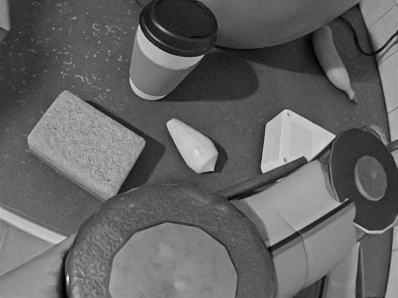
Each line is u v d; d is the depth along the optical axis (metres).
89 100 0.290
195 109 0.329
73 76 0.292
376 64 0.549
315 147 0.317
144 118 0.304
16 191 0.236
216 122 0.332
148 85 0.278
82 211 0.253
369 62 0.535
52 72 0.285
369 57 0.545
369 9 0.601
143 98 0.312
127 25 0.338
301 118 0.324
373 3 0.584
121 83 0.309
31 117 0.263
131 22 0.342
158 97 0.306
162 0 0.228
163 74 0.255
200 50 0.230
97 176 0.238
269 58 0.403
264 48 0.407
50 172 0.254
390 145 0.056
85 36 0.314
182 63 0.241
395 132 0.454
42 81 0.278
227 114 0.341
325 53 0.418
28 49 0.284
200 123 0.325
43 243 0.422
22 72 0.273
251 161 0.331
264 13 0.258
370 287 0.336
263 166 0.319
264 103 0.368
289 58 0.420
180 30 0.219
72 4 0.323
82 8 0.326
